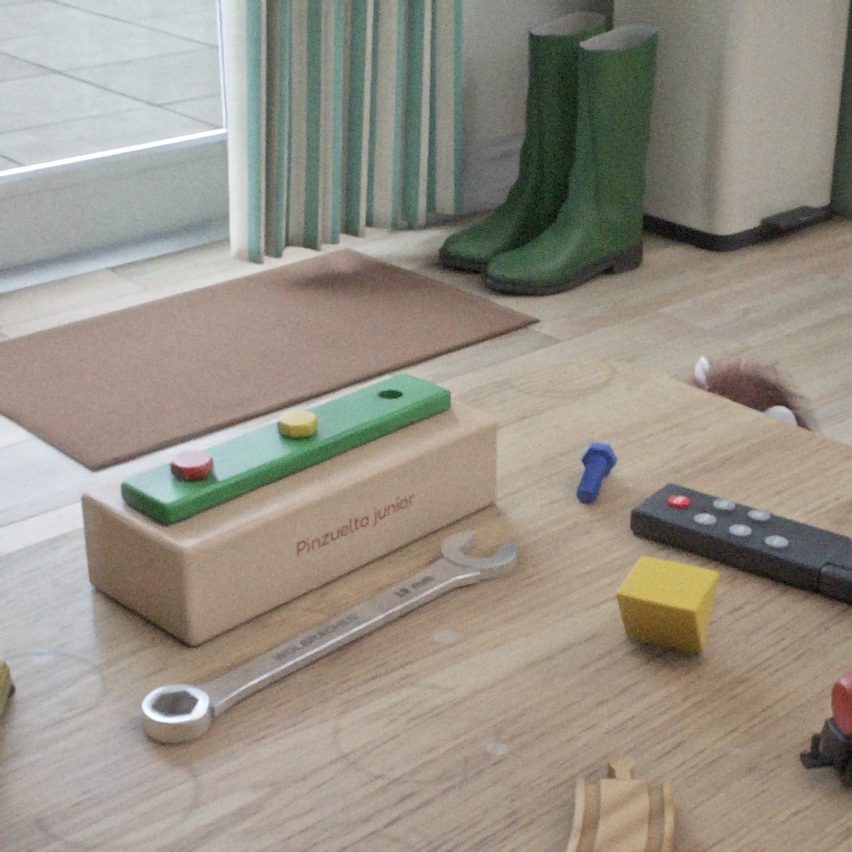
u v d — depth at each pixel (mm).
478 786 690
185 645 793
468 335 2319
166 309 2421
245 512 801
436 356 2258
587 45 2470
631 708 742
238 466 821
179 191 2714
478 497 913
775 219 2681
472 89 2795
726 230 2652
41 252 2584
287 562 817
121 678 766
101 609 824
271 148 2465
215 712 735
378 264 2604
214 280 2551
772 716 736
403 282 2525
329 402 894
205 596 783
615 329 2349
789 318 2387
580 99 2460
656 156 2708
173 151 2679
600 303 2448
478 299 2454
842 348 2278
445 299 2455
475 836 660
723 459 980
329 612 820
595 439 1006
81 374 2194
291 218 2556
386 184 2625
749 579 848
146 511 796
